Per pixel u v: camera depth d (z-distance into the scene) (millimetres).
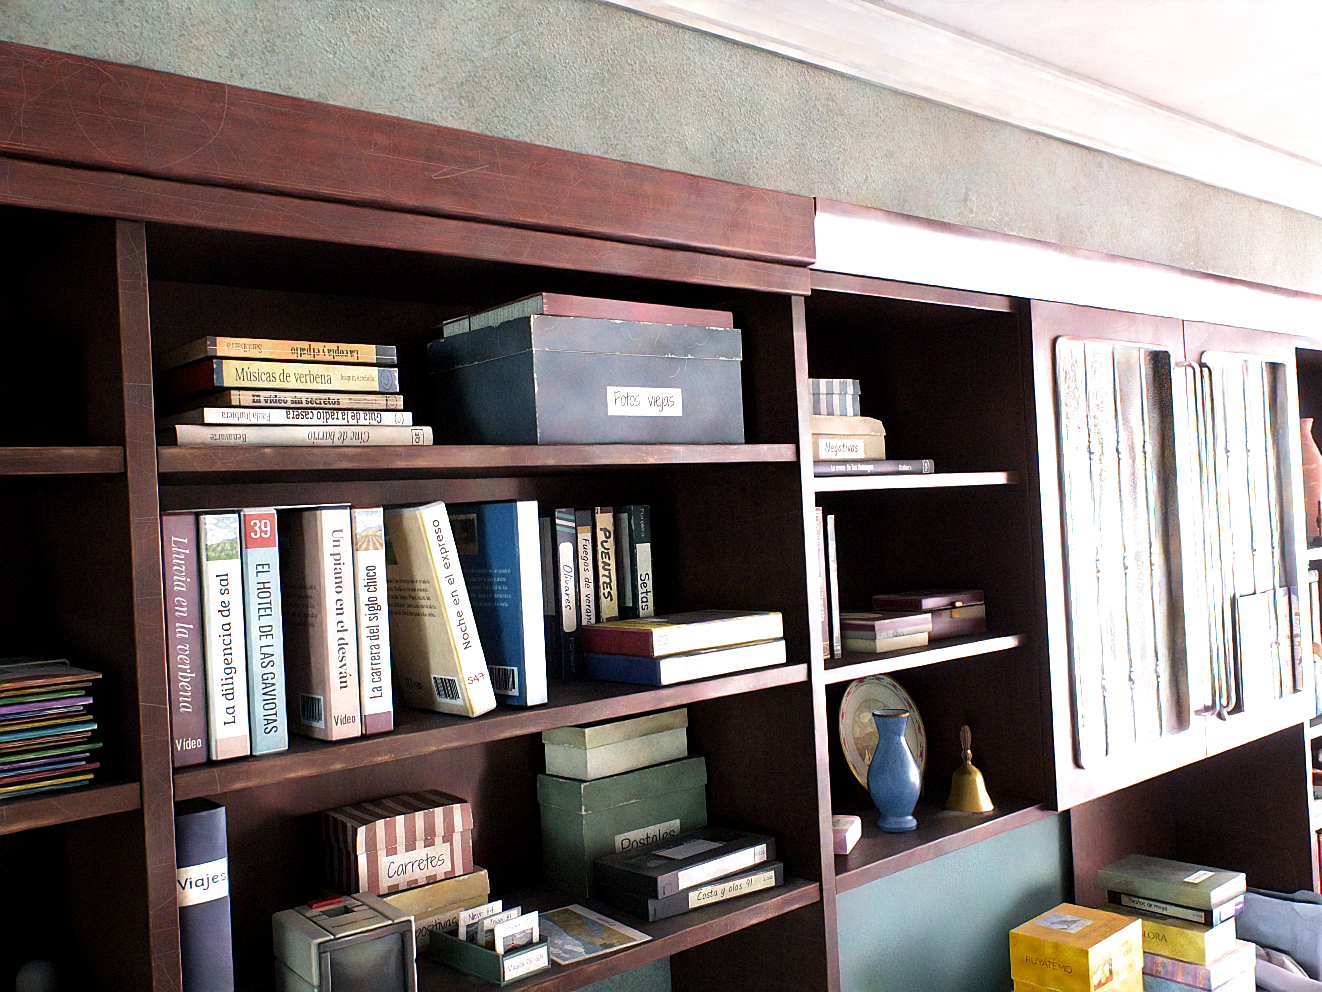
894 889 1911
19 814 859
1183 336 1989
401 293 1323
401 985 1073
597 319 1248
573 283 1317
